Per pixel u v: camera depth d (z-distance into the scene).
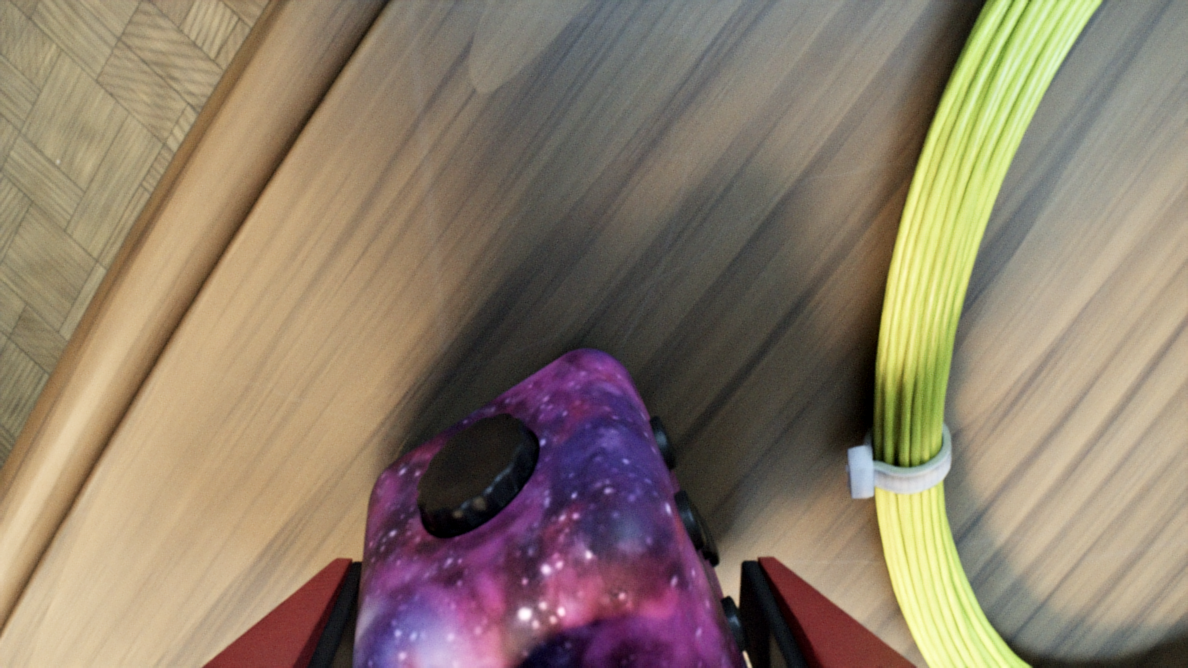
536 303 0.105
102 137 0.781
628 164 0.100
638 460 0.084
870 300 0.106
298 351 0.106
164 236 0.102
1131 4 0.094
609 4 0.095
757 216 0.102
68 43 0.753
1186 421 0.114
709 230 0.103
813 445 0.112
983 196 0.091
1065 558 0.121
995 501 0.116
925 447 0.101
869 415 0.111
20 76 0.760
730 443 0.112
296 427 0.109
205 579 0.116
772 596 0.095
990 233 0.104
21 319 0.833
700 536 0.086
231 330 0.105
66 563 0.115
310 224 0.101
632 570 0.077
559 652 0.080
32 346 0.843
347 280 0.104
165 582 0.116
